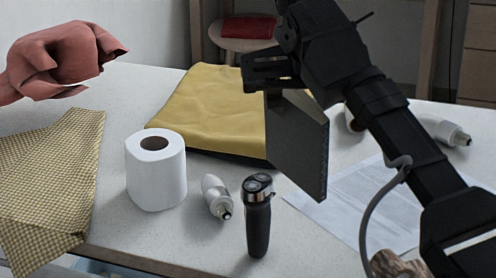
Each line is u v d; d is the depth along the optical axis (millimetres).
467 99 2646
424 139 732
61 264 2271
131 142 1385
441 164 716
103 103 1746
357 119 765
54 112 1729
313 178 1043
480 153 1446
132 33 2547
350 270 1197
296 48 879
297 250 1248
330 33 794
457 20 2978
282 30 860
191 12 2919
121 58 2490
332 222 1303
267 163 1457
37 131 1658
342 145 1510
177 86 1681
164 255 1265
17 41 1681
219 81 1709
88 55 1615
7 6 1836
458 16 2970
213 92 1659
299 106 983
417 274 1175
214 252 1261
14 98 1605
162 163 1331
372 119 747
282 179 1426
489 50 2547
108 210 1387
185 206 1378
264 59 3411
